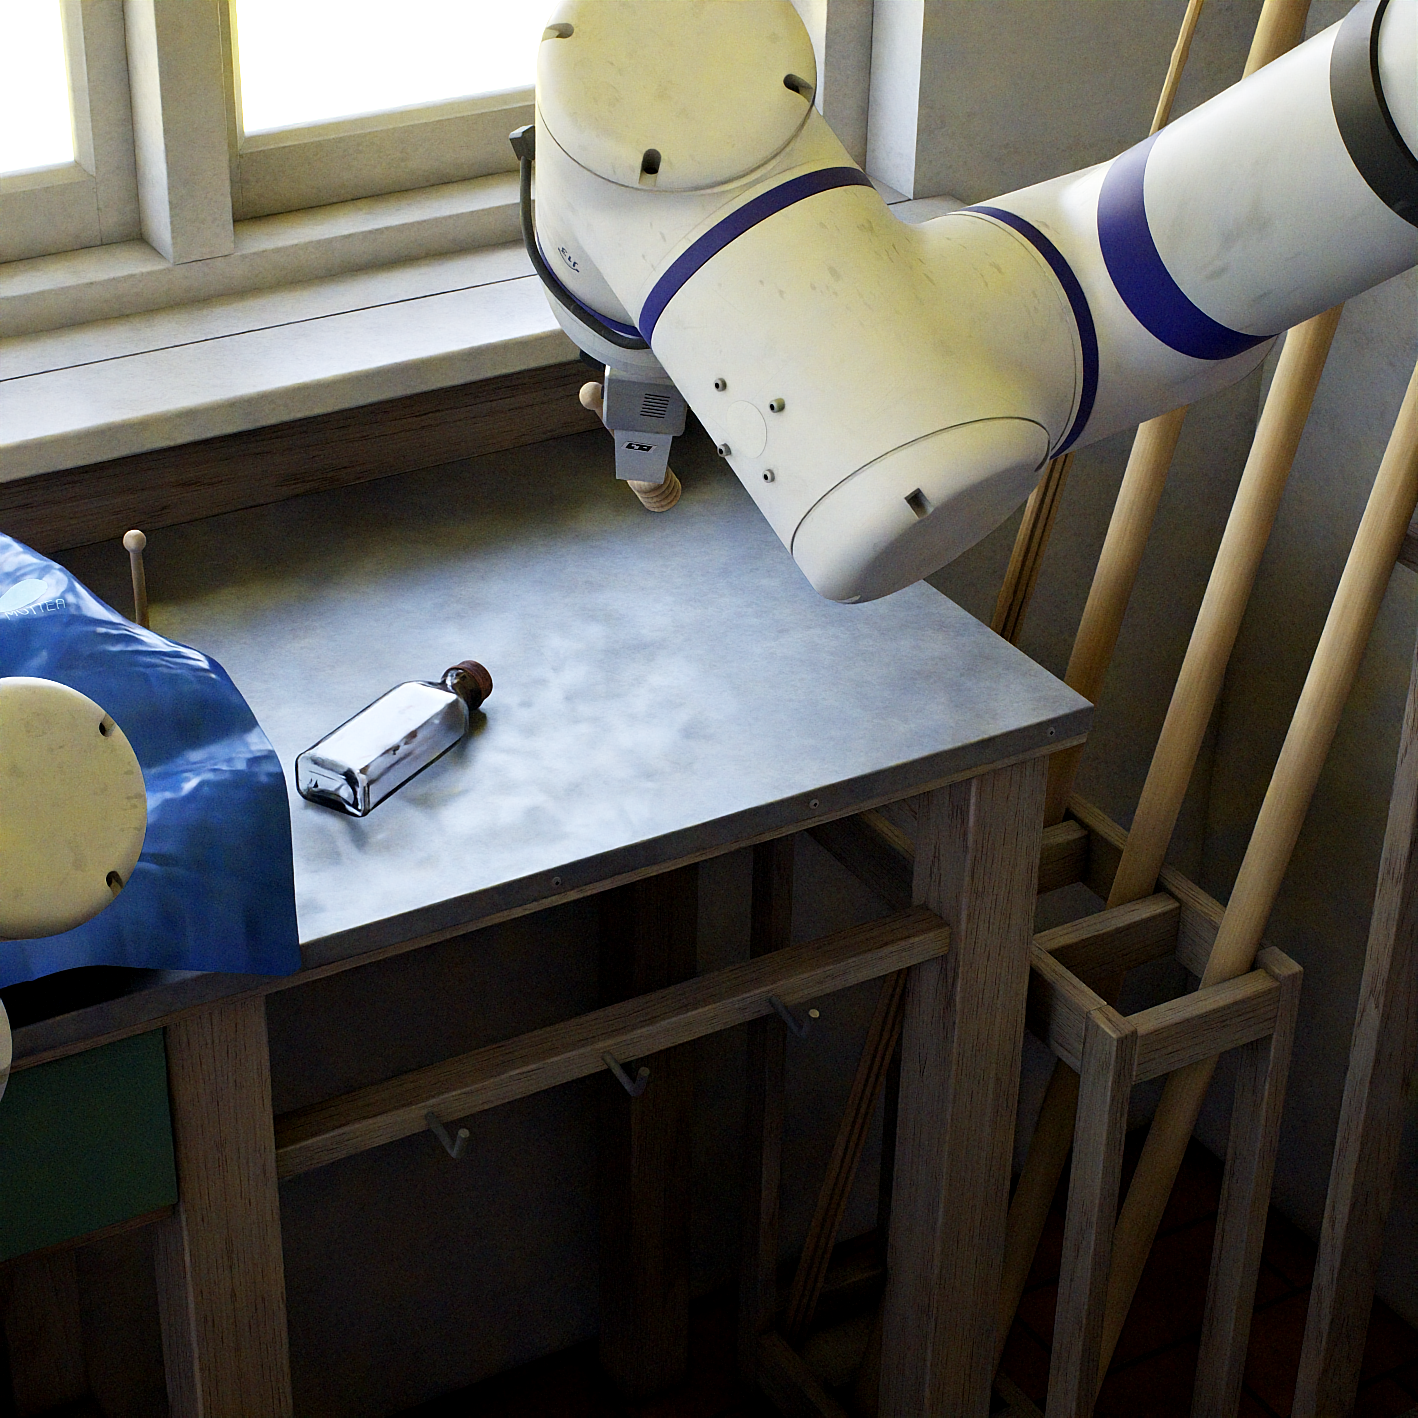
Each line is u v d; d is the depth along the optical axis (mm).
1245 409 2369
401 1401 2381
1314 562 2362
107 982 1440
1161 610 2424
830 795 1615
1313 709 1775
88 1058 1452
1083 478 2310
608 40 1041
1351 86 963
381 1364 2350
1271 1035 1889
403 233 1967
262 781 1477
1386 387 2238
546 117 1043
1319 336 1744
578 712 1672
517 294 1931
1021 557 2003
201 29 1828
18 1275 2009
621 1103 2260
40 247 1896
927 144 2083
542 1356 2444
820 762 1631
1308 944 2491
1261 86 1012
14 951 1363
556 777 1612
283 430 1873
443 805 1585
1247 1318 2015
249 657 1719
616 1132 2283
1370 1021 1907
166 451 1836
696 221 1037
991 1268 1914
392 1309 2329
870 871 2018
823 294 1024
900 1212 1908
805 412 1021
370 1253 2289
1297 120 988
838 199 1042
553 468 1944
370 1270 2298
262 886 1454
